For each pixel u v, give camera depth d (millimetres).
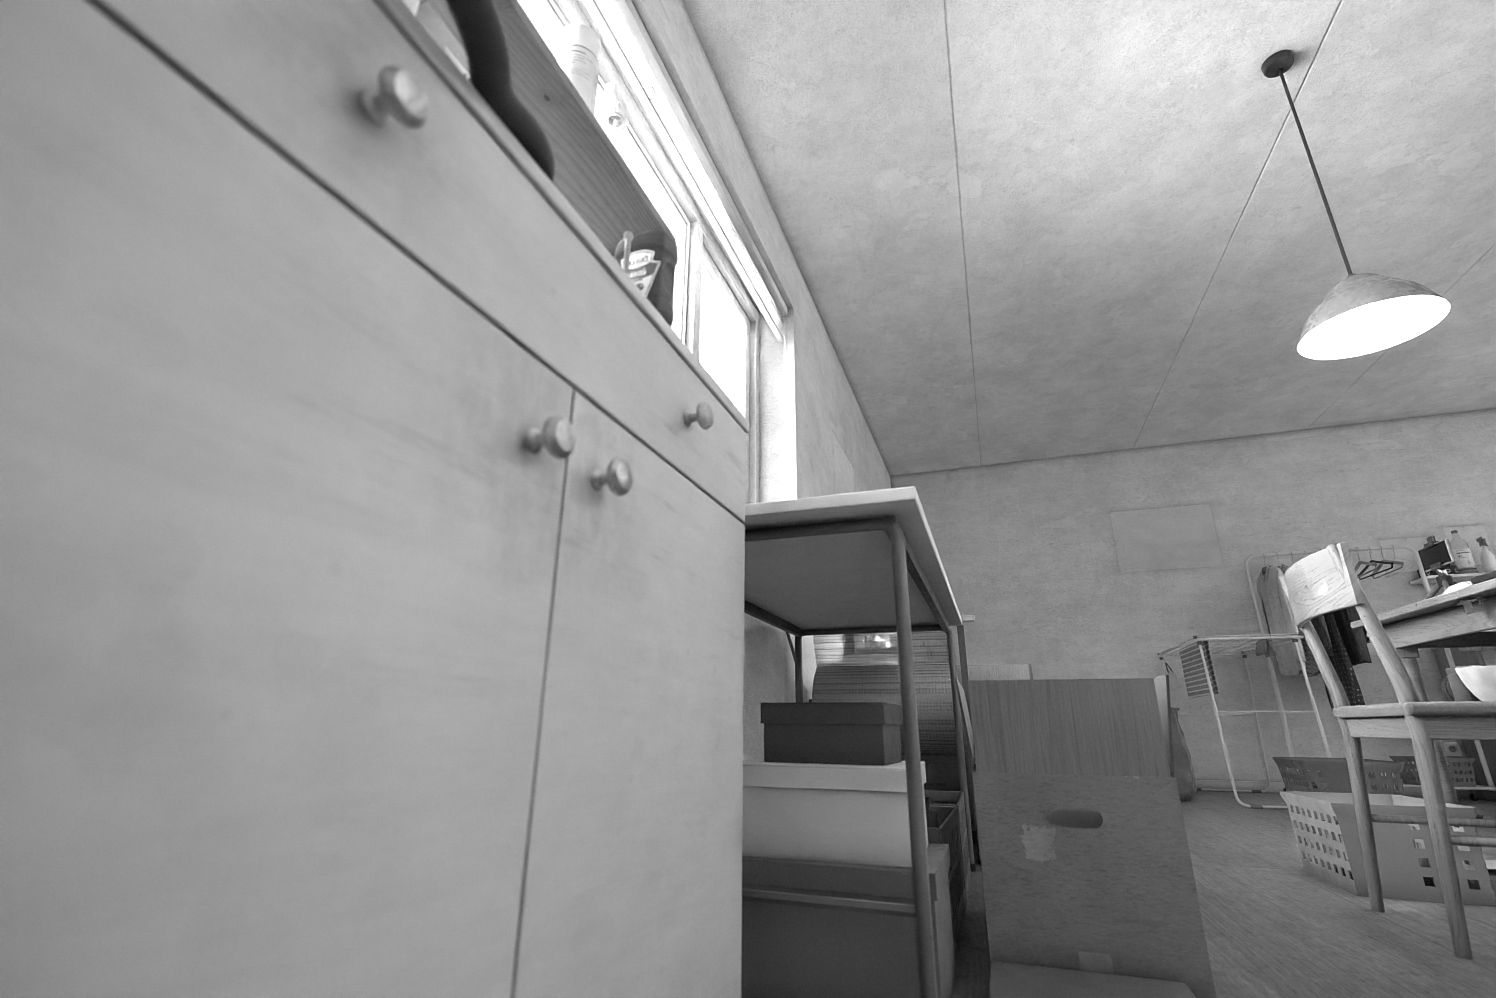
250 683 310
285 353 343
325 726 342
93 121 274
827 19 2215
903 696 996
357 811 354
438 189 460
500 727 462
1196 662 4186
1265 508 5112
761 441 3038
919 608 1947
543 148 567
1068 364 4293
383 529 388
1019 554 5626
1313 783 3491
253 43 344
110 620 263
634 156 2361
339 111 389
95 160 274
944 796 2001
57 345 256
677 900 675
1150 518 5367
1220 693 4852
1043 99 2488
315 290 363
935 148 2704
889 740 1143
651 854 636
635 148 2260
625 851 594
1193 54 2315
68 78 268
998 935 1115
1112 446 5525
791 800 1083
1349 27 2219
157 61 300
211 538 301
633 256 873
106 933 251
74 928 243
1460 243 3192
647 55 1956
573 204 1116
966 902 1569
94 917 249
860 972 959
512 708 476
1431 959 1230
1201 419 5029
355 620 365
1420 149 2680
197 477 298
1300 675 4556
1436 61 2327
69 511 254
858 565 1439
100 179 275
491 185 514
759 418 3073
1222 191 2902
